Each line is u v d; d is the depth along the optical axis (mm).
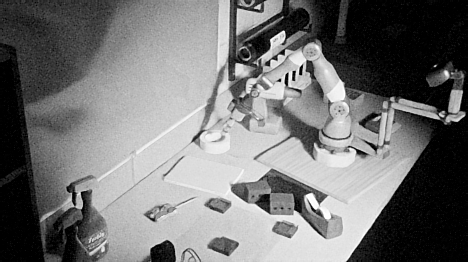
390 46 3246
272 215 2222
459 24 3731
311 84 3101
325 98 2929
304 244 2096
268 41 2711
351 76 3219
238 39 2744
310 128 2703
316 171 2428
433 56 3349
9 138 1359
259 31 2740
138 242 2087
